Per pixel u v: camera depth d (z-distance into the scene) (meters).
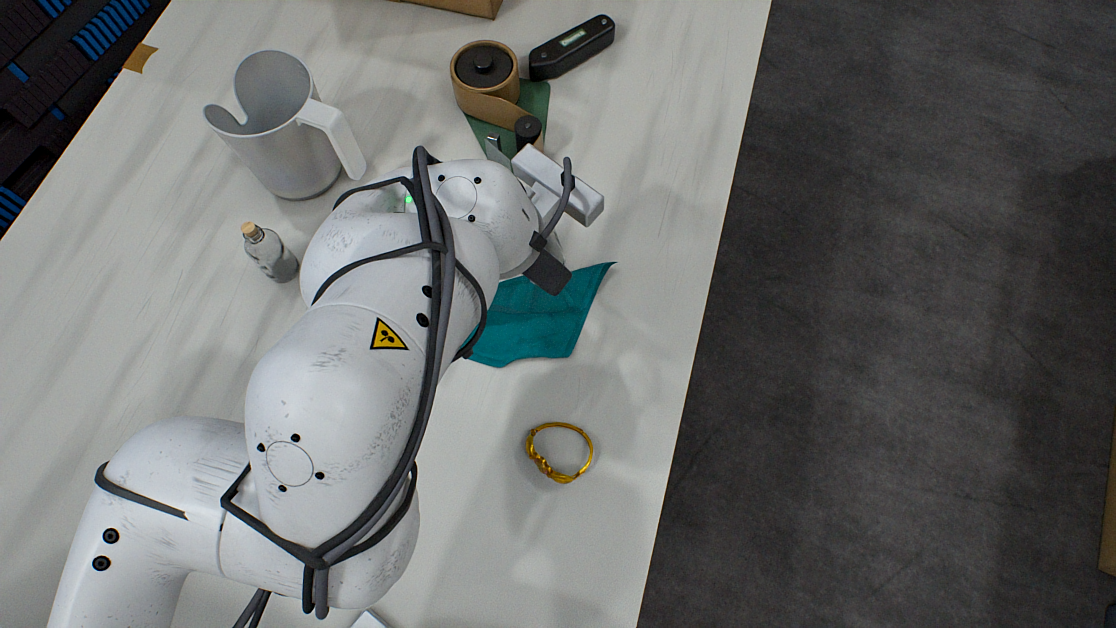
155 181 0.840
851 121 1.925
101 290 0.779
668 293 0.767
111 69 1.459
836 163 1.867
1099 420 1.564
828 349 1.644
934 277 1.720
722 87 0.889
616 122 0.868
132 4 1.438
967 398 1.590
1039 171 1.847
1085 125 1.907
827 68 2.006
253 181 0.838
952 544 1.458
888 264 1.737
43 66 1.326
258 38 0.935
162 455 0.339
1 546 0.665
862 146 1.889
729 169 0.836
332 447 0.279
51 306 0.771
